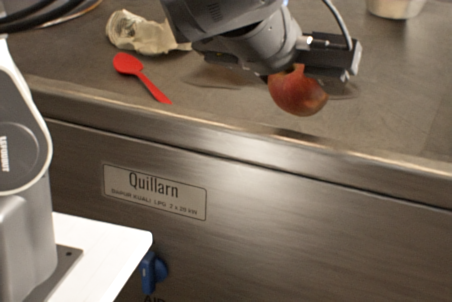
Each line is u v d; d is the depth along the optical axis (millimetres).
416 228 716
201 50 689
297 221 766
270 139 740
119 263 597
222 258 825
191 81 940
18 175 502
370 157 709
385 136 824
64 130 837
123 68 957
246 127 753
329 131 830
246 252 809
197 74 961
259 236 793
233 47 597
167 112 780
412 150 797
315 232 763
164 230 841
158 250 857
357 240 748
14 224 521
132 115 792
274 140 738
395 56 1039
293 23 627
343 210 740
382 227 730
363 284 767
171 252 851
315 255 775
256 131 748
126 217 855
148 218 843
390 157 707
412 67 1005
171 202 820
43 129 496
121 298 914
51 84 831
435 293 738
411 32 1129
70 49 1024
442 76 980
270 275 809
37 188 536
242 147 755
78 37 1065
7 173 499
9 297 531
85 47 1032
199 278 851
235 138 754
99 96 808
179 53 1023
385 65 1008
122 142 812
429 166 694
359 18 1179
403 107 892
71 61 986
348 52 635
